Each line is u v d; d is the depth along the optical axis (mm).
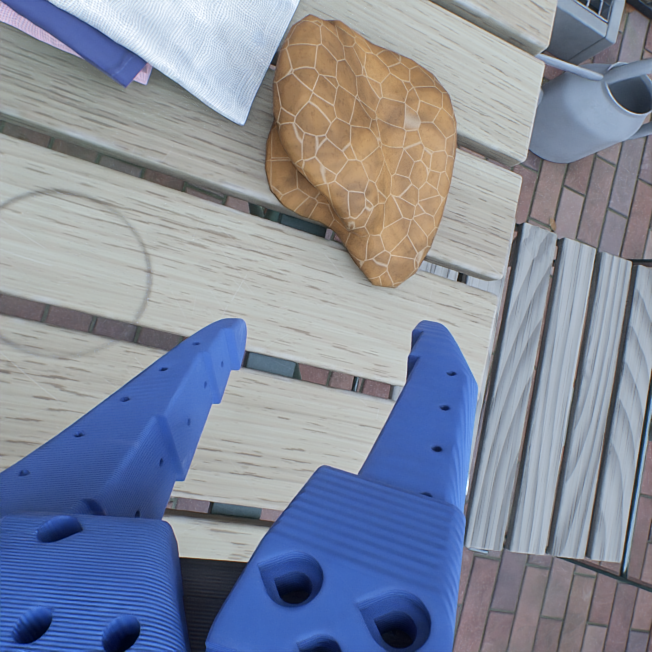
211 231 229
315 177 213
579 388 581
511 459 546
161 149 222
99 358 212
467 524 531
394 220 238
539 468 558
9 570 50
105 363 213
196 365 103
